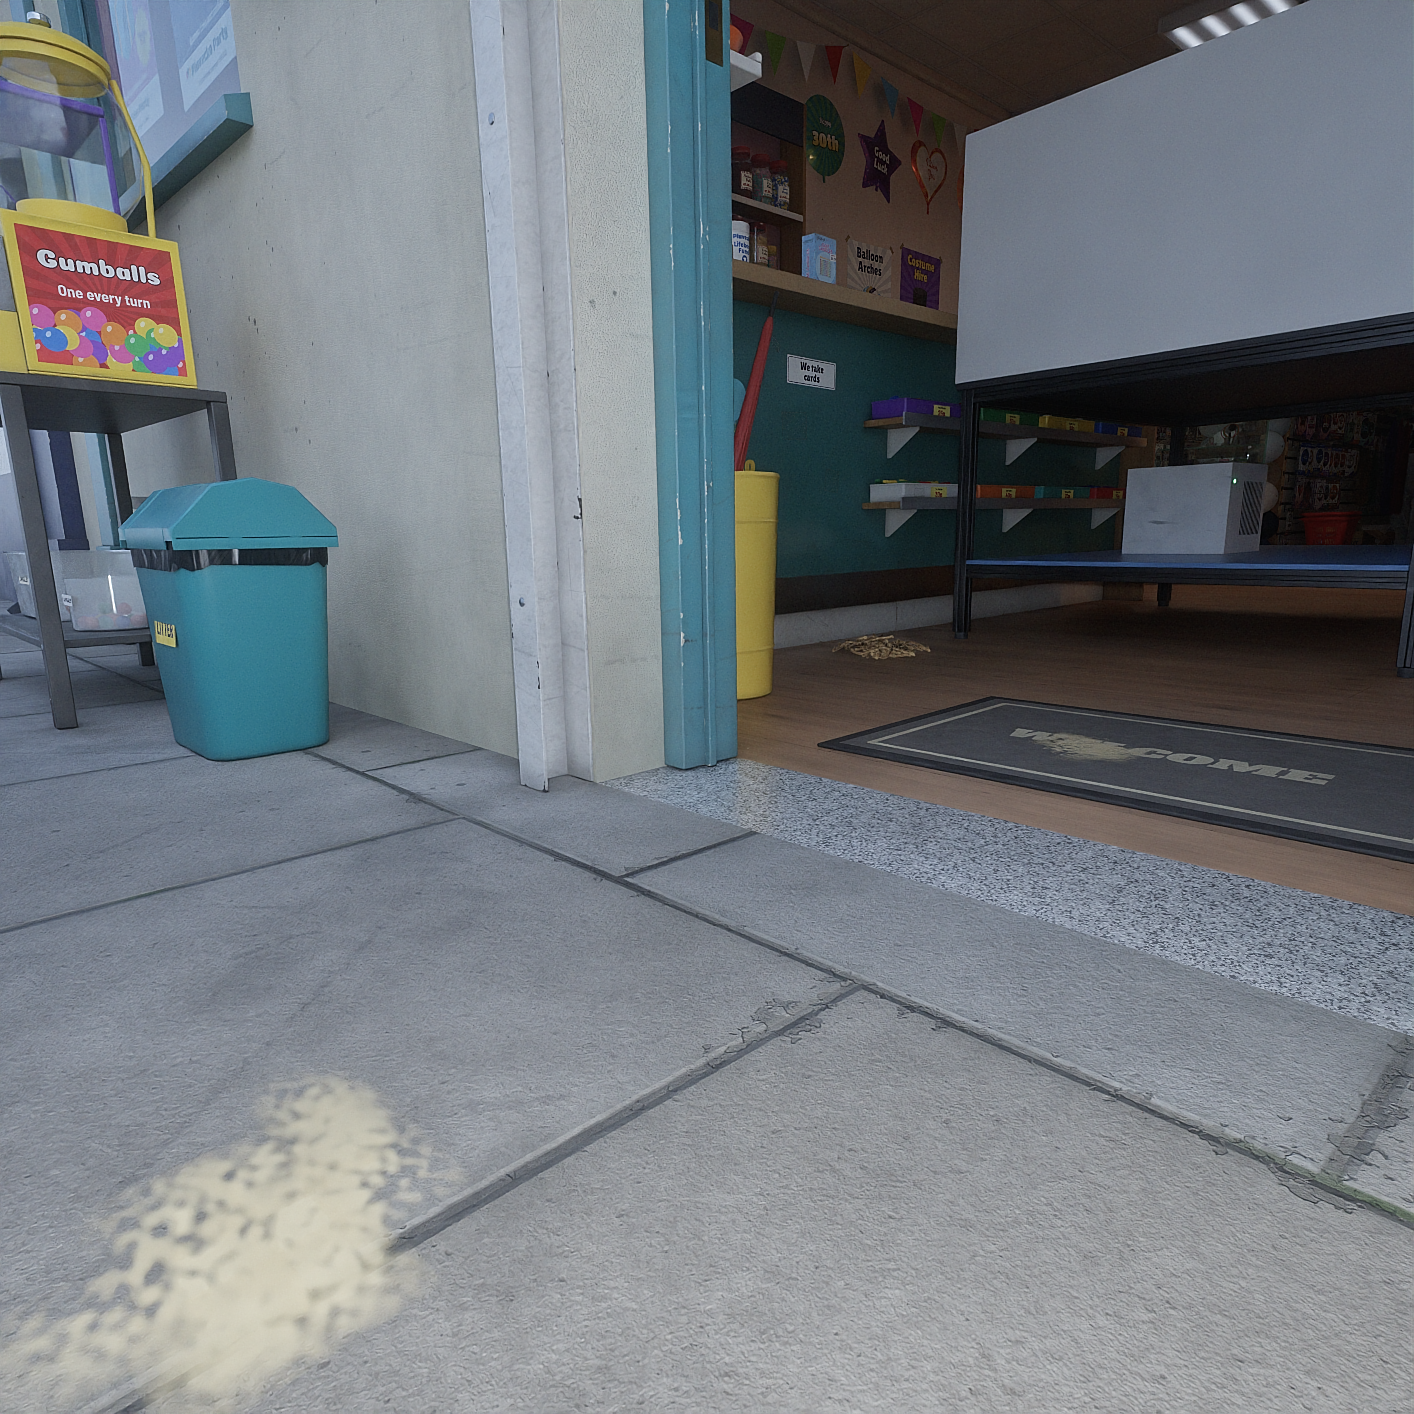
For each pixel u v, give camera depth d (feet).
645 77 3.866
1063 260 7.772
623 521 4.089
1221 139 6.831
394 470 5.127
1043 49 17.885
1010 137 7.971
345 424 5.477
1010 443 10.629
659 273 3.972
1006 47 17.761
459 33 4.079
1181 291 7.145
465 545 4.701
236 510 4.455
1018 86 19.323
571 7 3.613
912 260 18.855
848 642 8.252
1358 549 9.200
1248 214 6.764
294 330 5.783
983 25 16.970
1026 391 8.213
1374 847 3.176
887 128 17.813
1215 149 6.866
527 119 3.759
